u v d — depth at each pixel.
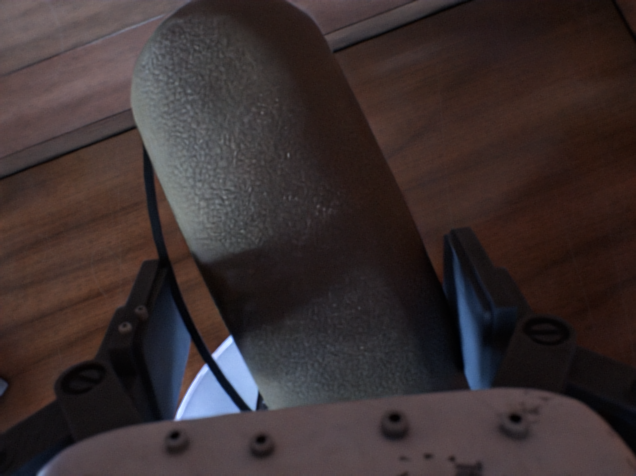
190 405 0.340
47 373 0.438
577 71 0.451
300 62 0.141
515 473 0.083
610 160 0.432
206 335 0.432
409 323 0.147
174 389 0.151
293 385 0.146
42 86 0.396
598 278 0.413
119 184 0.468
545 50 0.457
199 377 0.314
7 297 0.455
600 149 0.434
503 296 0.129
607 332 0.404
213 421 0.099
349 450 0.089
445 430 0.091
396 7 0.455
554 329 0.123
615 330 0.403
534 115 0.446
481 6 0.472
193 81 0.138
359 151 0.145
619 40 0.453
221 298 0.147
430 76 0.462
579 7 0.463
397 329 0.147
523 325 0.124
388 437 0.091
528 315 0.127
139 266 0.450
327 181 0.142
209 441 0.094
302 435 0.093
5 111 0.407
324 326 0.144
